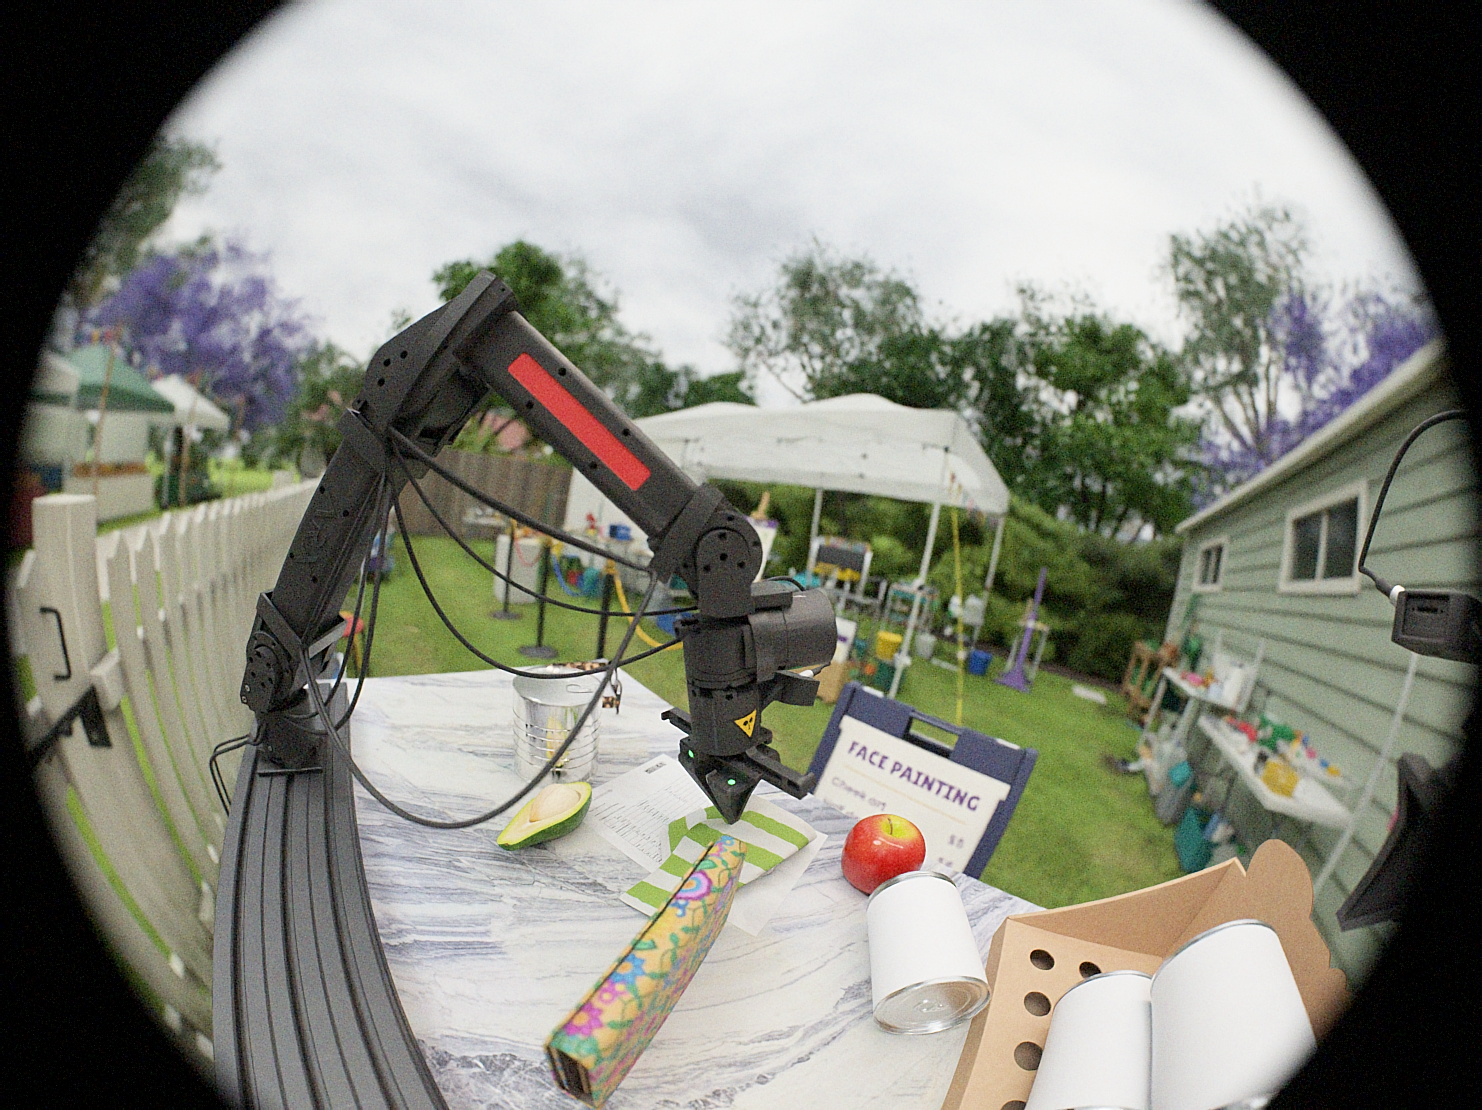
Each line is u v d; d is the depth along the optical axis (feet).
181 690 1.188
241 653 2.501
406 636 8.262
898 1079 0.447
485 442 26.428
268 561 3.482
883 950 0.704
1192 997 0.185
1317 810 1.404
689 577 0.919
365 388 0.617
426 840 0.876
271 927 0.301
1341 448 2.232
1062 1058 0.283
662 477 0.878
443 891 0.738
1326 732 2.098
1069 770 7.466
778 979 0.743
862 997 0.690
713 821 1.169
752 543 0.944
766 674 1.019
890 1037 0.565
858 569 11.409
